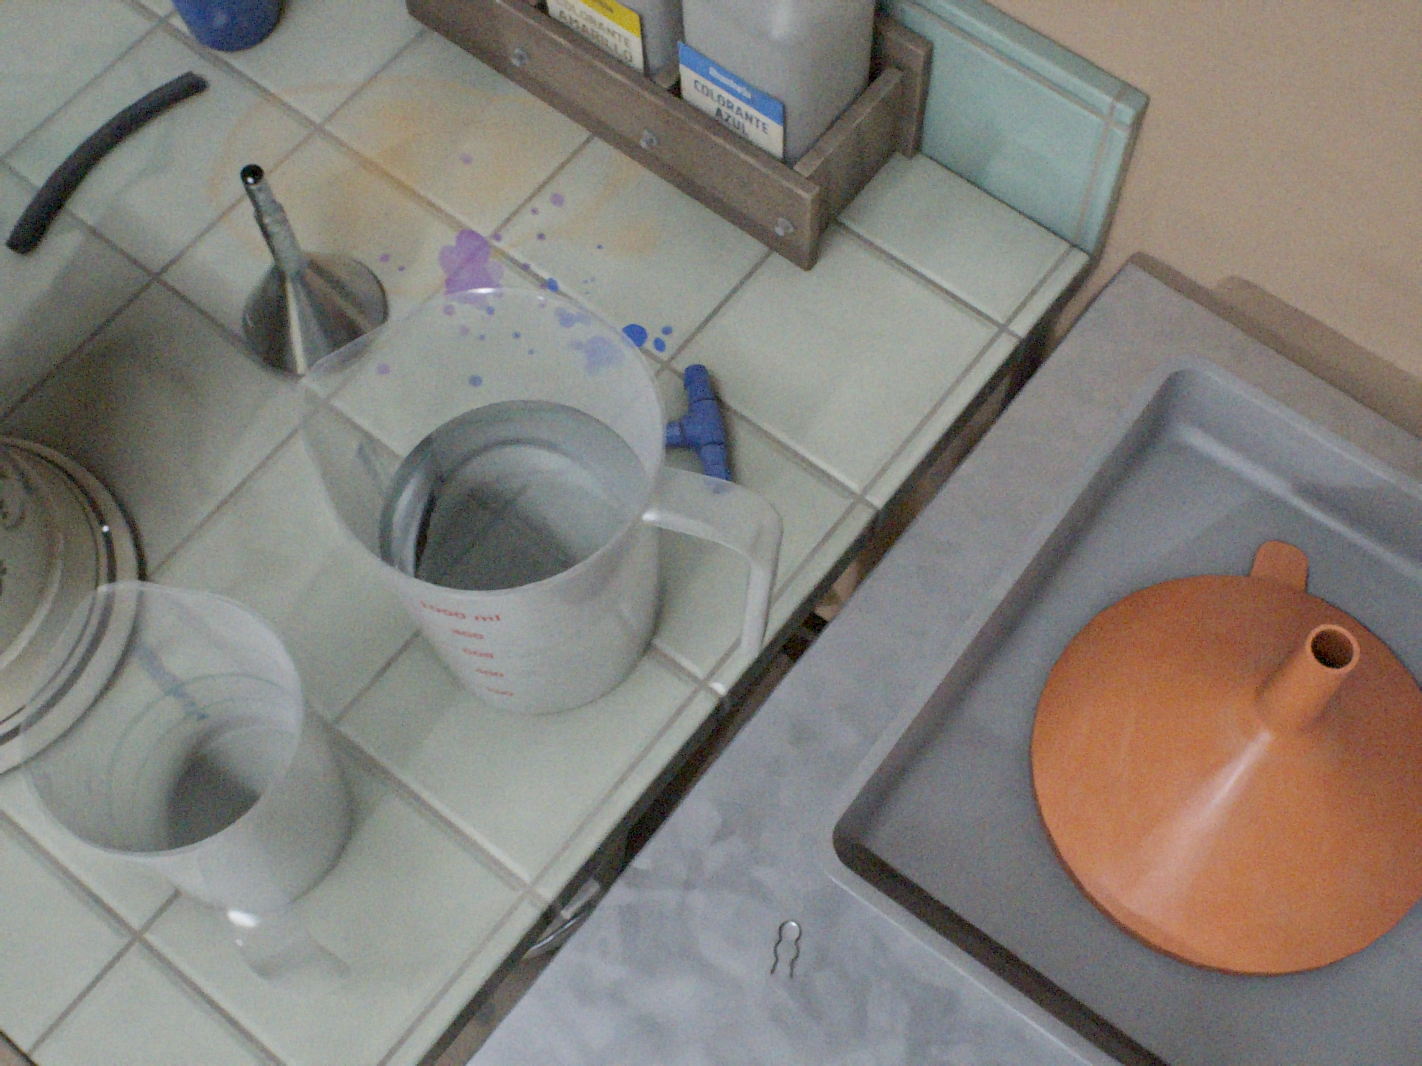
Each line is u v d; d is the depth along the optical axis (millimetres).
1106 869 650
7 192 827
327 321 766
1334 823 625
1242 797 620
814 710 700
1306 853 625
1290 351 781
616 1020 651
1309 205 702
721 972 657
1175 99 707
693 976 657
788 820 682
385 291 800
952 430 774
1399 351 733
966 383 773
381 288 800
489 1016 1300
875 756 650
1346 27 621
